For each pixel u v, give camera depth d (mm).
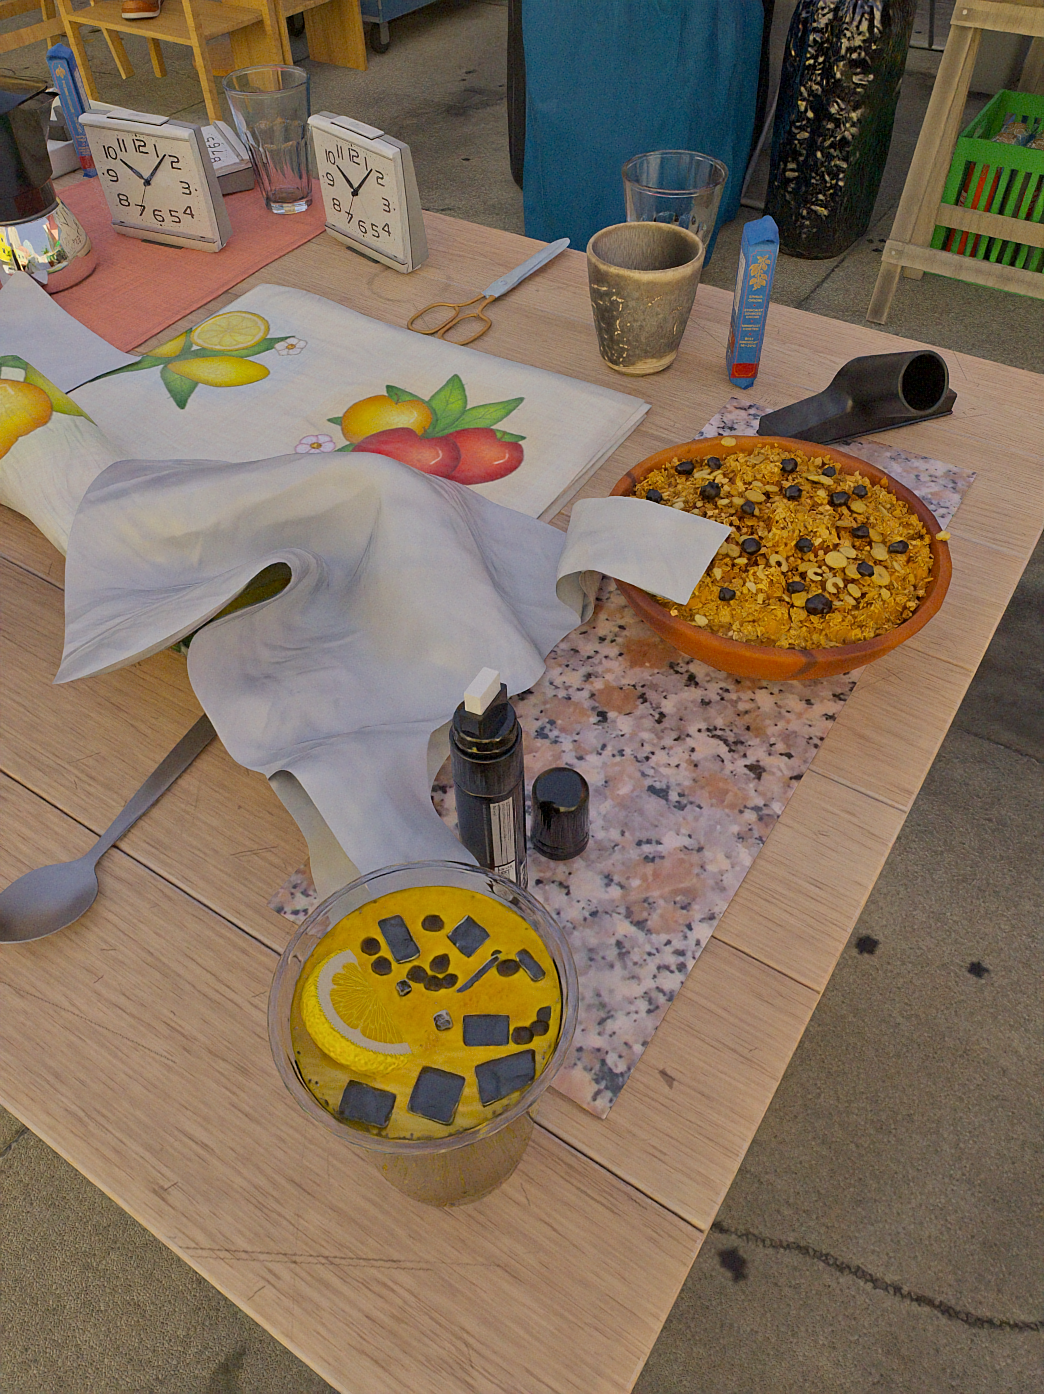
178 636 479
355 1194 386
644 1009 431
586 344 810
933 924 1277
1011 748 1469
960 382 762
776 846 488
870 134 2279
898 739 531
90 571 566
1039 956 1245
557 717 542
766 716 540
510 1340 353
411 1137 292
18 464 604
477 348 809
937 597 515
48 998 442
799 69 2222
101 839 494
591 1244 373
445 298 866
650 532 531
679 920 459
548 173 2245
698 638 499
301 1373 969
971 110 3188
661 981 439
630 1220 378
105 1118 407
